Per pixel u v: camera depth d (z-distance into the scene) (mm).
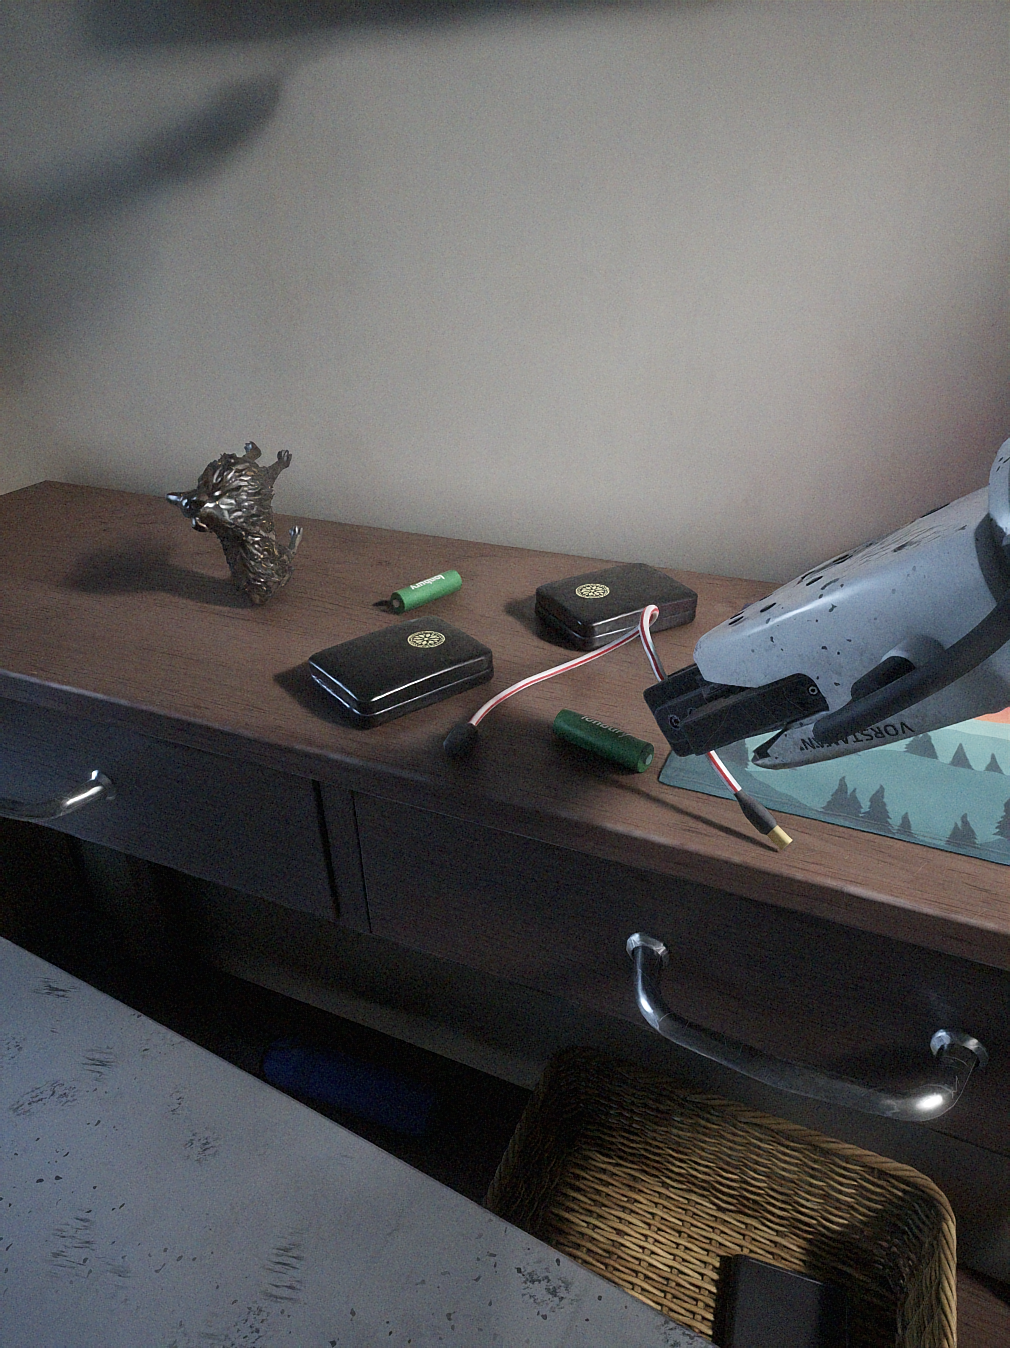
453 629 490
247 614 567
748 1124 777
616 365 586
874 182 485
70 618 569
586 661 484
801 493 574
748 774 402
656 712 355
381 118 578
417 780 410
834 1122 816
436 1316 248
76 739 527
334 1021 1019
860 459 550
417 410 662
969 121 458
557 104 532
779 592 285
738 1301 739
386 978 1007
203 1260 263
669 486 608
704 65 493
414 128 572
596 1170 855
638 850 373
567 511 648
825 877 344
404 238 607
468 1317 248
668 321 560
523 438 637
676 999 418
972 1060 354
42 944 1107
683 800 387
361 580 611
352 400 681
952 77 454
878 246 497
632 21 498
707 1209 821
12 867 1066
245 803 488
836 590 235
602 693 469
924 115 464
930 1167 792
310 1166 286
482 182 569
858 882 341
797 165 496
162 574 629
